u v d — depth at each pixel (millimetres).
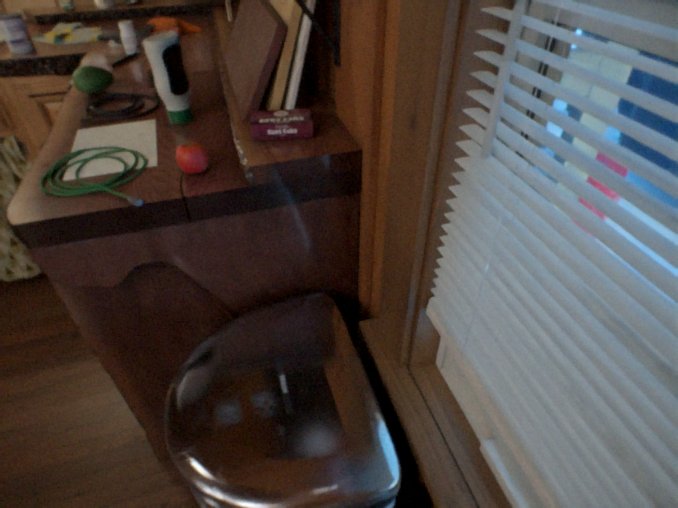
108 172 835
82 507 1239
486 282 566
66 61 1454
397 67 597
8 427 1426
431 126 538
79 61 1470
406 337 803
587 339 413
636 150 2378
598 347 406
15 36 1415
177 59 932
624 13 356
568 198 406
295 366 817
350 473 670
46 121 1548
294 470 672
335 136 856
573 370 437
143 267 882
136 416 1166
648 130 320
